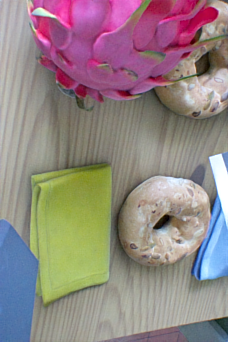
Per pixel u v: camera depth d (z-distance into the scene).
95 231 0.356
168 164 0.375
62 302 0.387
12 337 0.105
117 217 0.375
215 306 0.482
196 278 0.450
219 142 0.390
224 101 0.341
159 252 0.379
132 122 0.344
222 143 0.392
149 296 0.431
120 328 0.432
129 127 0.344
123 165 0.356
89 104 0.322
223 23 0.309
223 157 0.104
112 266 0.395
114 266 0.396
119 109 0.334
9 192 0.323
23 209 0.333
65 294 0.369
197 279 0.451
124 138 0.346
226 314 0.497
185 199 0.361
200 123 0.372
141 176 0.368
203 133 0.378
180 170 0.384
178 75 0.313
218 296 0.477
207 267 0.431
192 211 0.370
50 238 0.344
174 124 0.361
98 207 0.350
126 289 0.414
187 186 0.372
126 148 0.351
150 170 0.370
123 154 0.352
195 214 0.373
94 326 0.415
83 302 0.397
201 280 0.455
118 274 0.402
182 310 0.461
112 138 0.342
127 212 0.355
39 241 0.340
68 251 0.353
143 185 0.362
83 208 0.345
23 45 0.285
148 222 0.358
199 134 0.377
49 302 0.361
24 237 0.344
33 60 0.292
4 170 0.314
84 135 0.330
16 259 0.118
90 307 0.403
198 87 0.330
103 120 0.332
